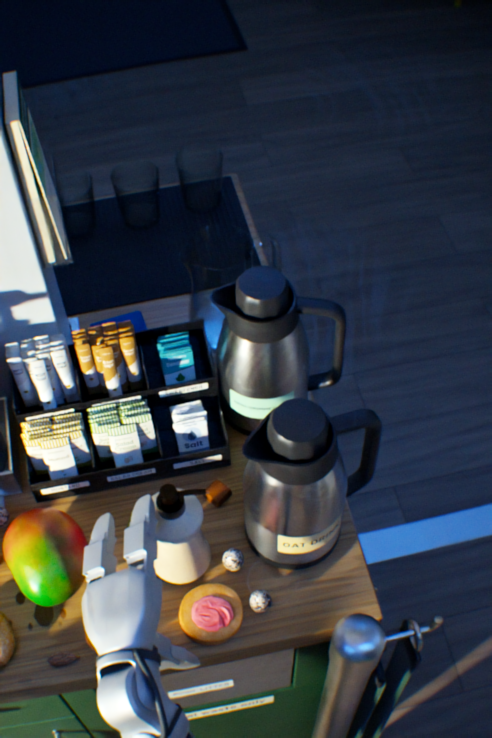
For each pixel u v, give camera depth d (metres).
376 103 2.991
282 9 3.419
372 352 2.339
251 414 1.098
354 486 1.024
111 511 1.096
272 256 2.574
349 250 2.568
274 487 0.904
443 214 2.635
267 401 1.070
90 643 0.968
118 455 1.094
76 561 0.989
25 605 1.029
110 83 3.174
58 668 0.980
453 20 3.311
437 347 2.333
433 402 2.230
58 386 1.103
